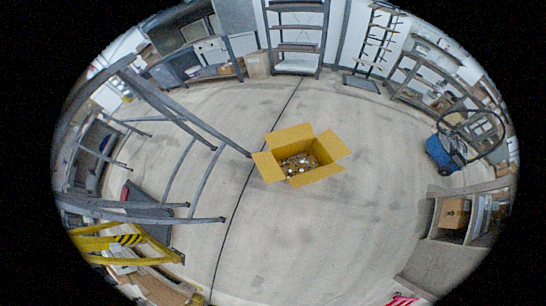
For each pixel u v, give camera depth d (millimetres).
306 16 473
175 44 571
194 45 546
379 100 1120
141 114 1398
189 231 677
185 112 347
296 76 1338
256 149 906
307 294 438
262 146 917
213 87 1358
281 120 1003
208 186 812
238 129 989
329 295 412
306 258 597
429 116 1051
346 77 1290
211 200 772
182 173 860
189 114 366
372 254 558
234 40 1062
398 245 552
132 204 280
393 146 873
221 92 1267
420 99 957
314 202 747
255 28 666
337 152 600
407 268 389
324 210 723
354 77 1336
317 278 514
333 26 599
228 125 1016
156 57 864
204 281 477
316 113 1024
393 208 683
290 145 672
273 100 1119
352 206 720
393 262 487
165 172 872
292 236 667
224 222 704
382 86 1285
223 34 487
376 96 1153
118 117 1785
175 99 1370
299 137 648
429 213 612
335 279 495
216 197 780
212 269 548
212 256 601
